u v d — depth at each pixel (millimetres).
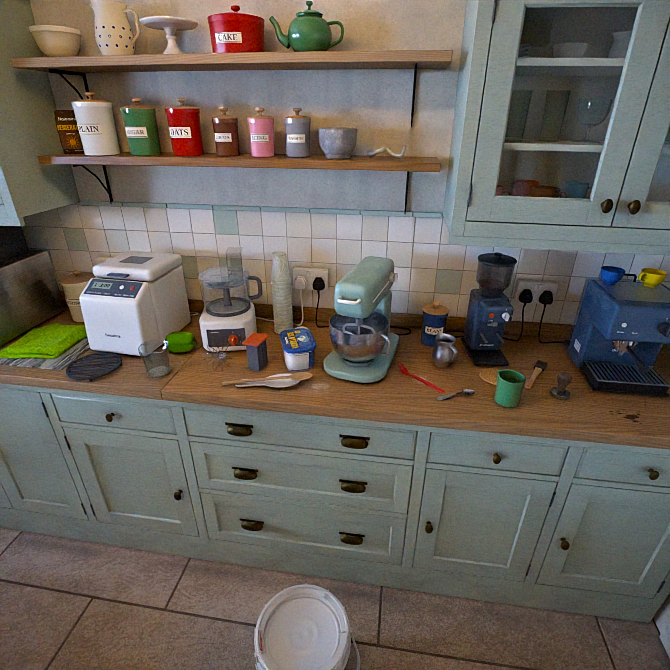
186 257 1834
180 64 1313
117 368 1513
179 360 1566
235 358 1581
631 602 1571
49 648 1524
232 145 1472
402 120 1483
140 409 1487
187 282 1888
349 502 1544
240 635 1575
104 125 1477
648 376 1452
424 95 1439
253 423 1439
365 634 1581
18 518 1917
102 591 1715
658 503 1344
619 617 1624
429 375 1487
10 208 1493
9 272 1640
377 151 1434
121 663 1487
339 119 1510
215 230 1759
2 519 1941
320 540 1676
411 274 1721
